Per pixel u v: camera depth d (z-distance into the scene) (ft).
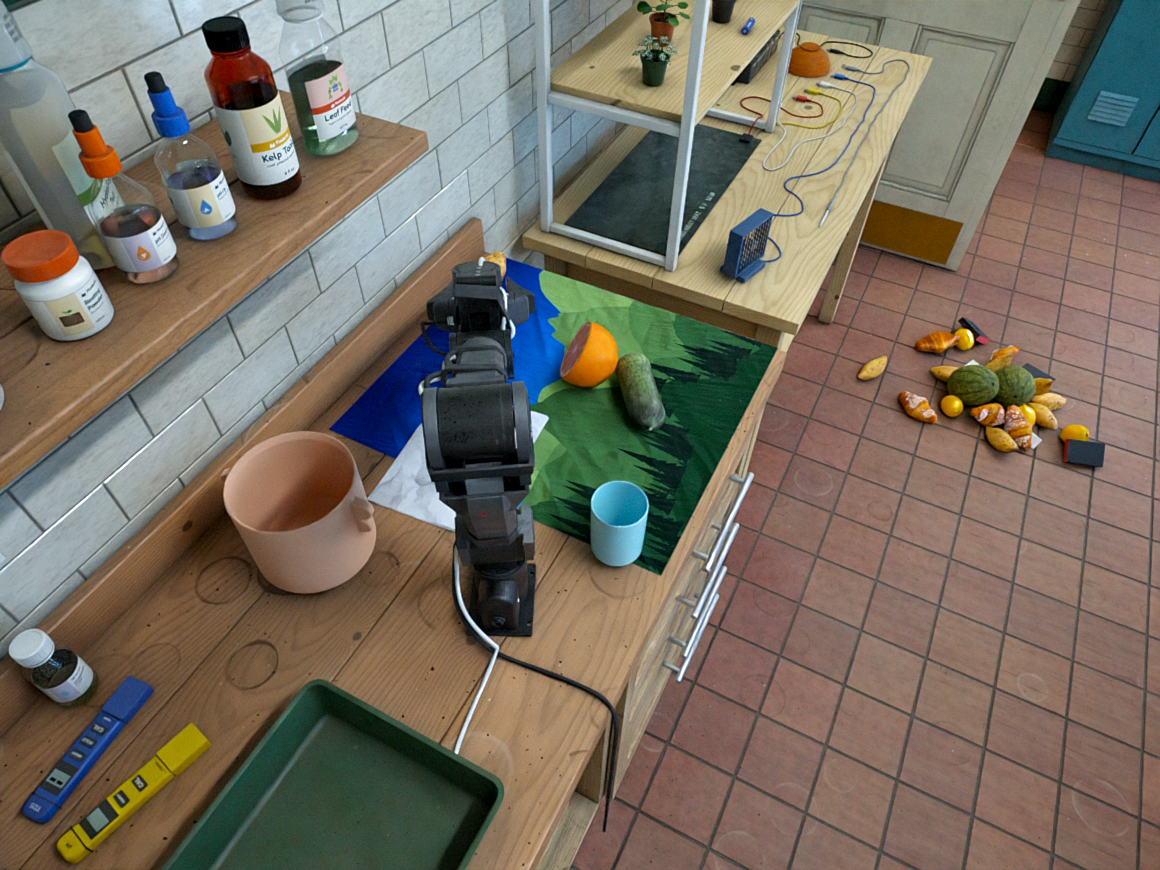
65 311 1.949
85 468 2.844
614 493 3.266
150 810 2.687
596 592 3.259
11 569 2.719
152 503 3.192
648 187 5.387
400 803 2.706
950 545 6.934
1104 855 5.310
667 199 5.292
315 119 2.514
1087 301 9.180
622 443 3.791
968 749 5.765
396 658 3.059
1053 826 5.433
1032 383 7.766
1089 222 10.246
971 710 5.958
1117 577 6.737
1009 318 8.965
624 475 3.662
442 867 2.578
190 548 3.378
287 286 3.449
